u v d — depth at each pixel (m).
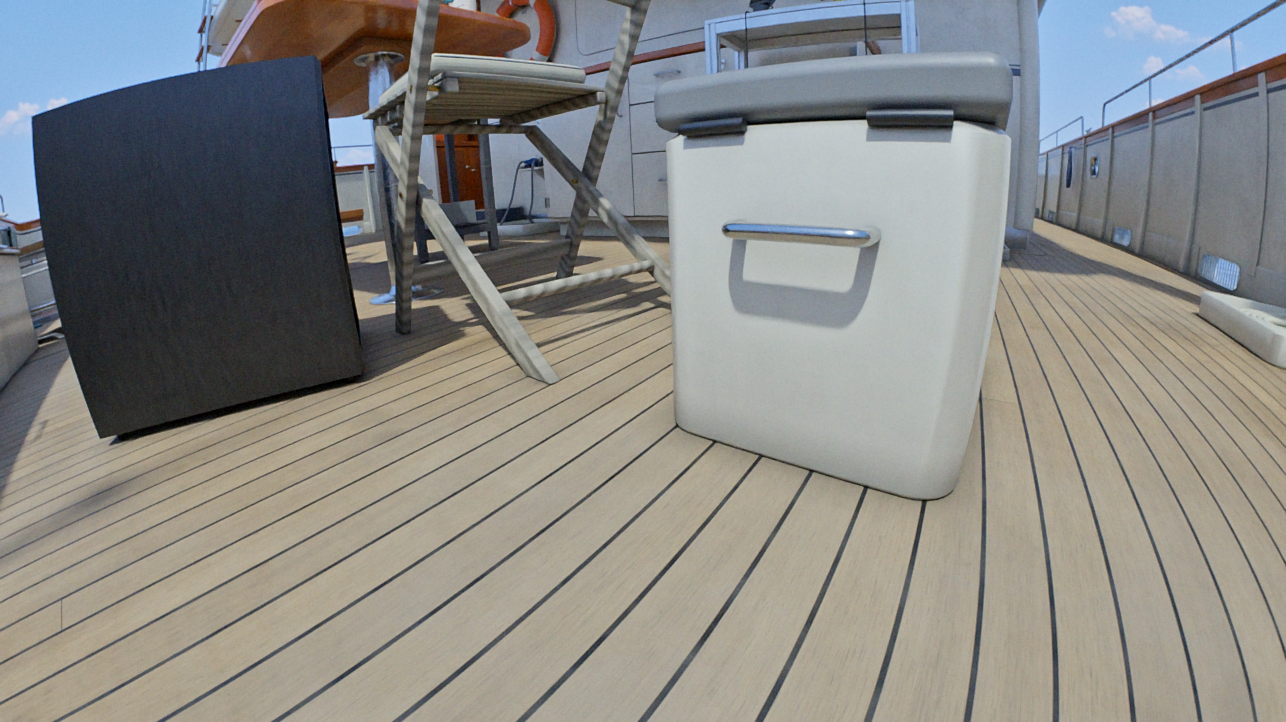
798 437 0.422
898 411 0.356
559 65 0.844
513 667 0.247
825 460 0.410
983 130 0.267
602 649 0.260
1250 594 0.177
